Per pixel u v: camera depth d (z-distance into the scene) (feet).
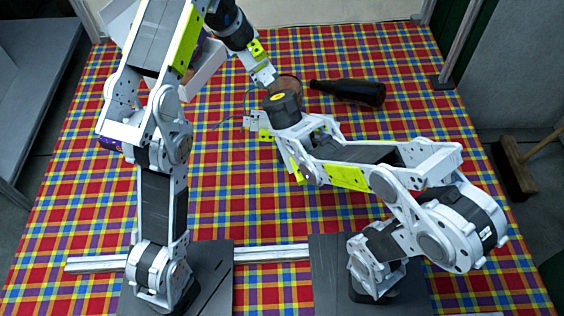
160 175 1.964
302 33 4.175
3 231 5.591
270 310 2.506
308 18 4.185
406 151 1.545
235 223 2.877
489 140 6.278
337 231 2.814
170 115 1.549
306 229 2.831
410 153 1.530
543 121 6.259
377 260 1.853
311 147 2.141
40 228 2.903
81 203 3.019
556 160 6.011
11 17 8.145
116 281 2.649
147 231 1.989
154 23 1.542
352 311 2.342
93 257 2.651
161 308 2.181
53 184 3.131
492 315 2.353
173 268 2.008
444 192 1.336
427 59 3.870
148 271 1.957
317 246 2.626
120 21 3.460
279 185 3.059
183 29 1.507
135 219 2.923
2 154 5.471
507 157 5.701
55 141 6.551
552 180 5.804
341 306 2.361
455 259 1.330
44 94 6.157
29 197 5.915
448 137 3.287
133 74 1.596
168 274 1.993
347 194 2.992
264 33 4.196
